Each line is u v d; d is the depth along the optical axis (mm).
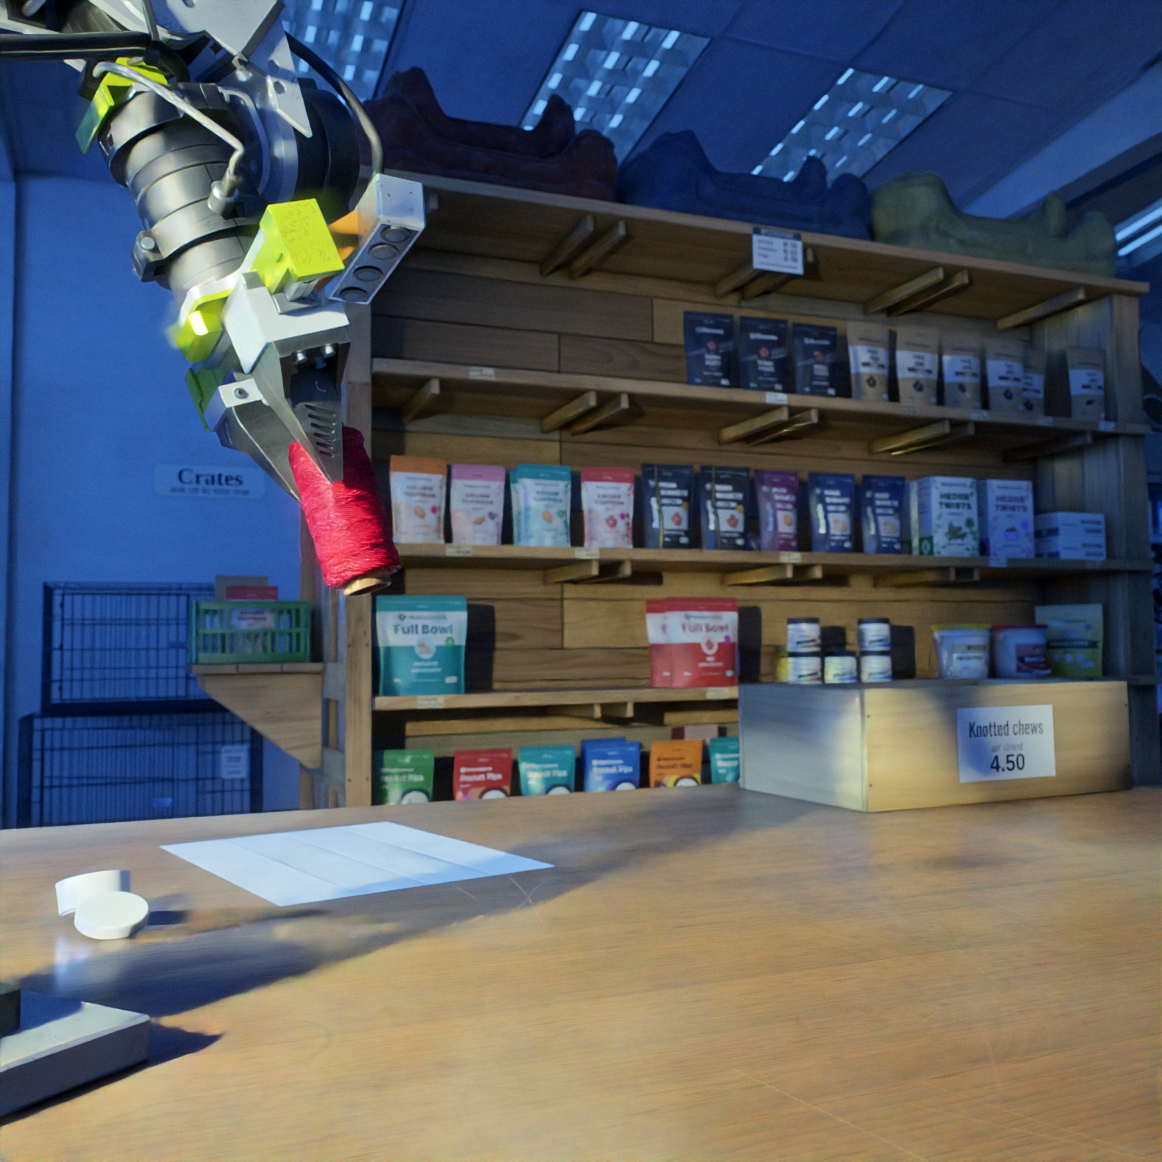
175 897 750
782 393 3059
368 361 2664
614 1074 421
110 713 4575
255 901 733
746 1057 436
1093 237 3529
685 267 3298
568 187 2866
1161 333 7738
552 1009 499
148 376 5236
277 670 2833
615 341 3316
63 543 5052
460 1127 375
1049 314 3814
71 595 5049
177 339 544
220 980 553
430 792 2754
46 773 4962
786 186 3203
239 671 2798
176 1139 370
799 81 4820
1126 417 3574
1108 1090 398
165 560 5209
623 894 737
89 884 672
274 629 3039
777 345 3132
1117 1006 491
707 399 2986
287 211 465
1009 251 3407
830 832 977
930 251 3270
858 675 3556
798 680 3080
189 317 515
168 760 5123
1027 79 4908
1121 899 700
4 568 4911
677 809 1137
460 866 843
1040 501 3871
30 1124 384
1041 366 3604
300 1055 446
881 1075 416
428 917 680
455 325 3133
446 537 3080
